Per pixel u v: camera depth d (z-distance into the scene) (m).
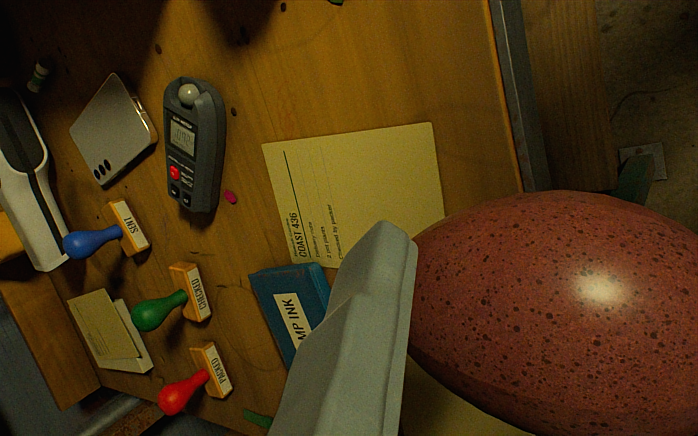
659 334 0.082
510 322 0.089
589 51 0.762
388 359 0.075
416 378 0.335
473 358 0.095
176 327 0.552
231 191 0.390
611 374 0.083
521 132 0.231
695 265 0.087
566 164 0.841
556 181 0.861
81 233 0.466
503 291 0.091
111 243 0.573
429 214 0.276
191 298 0.462
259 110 0.334
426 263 0.107
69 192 0.588
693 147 0.929
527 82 0.240
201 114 0.339
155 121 0.419
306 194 0.335
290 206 0.350
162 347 0.597
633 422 0.086
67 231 0.586
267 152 0.343
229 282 0.446
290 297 0.366
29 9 0.472
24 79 0.539
